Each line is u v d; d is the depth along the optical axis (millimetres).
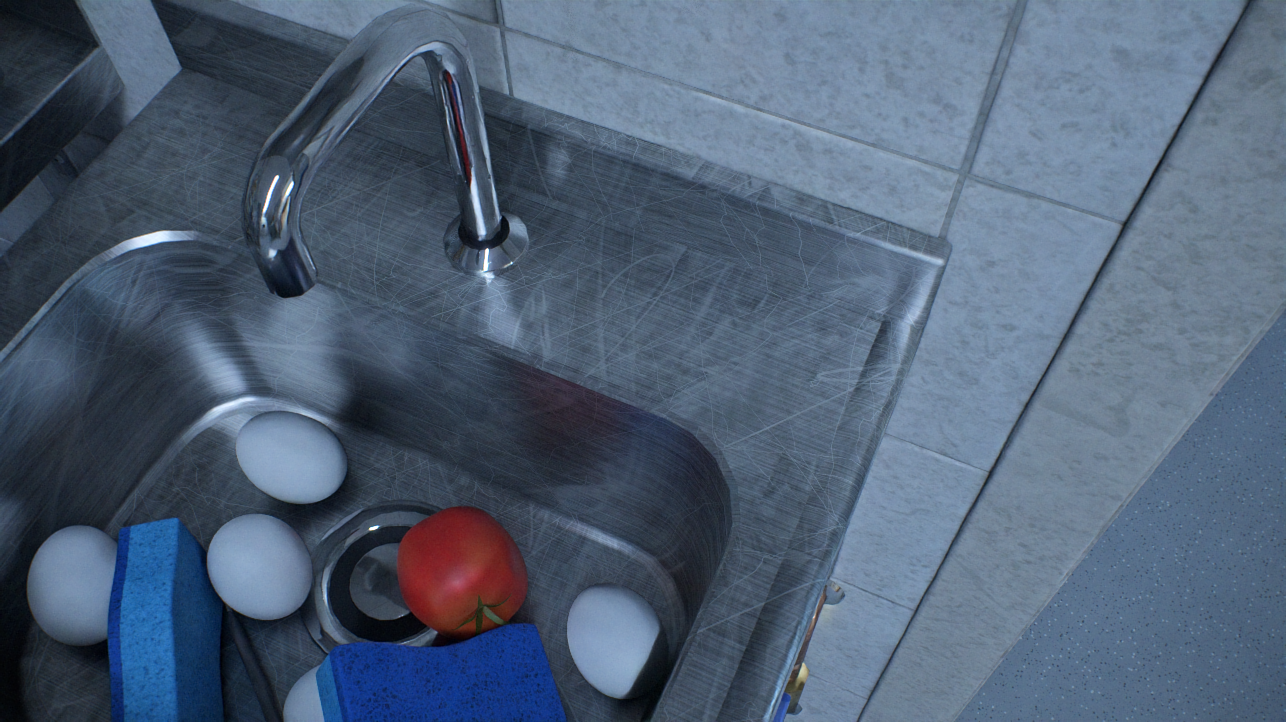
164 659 485
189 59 588
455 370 534
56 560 533
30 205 868
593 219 543
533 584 575
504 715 503
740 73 452
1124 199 421
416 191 553
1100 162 413
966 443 589
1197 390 474
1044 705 1270
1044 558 632
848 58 424
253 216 360
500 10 485
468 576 513
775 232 498
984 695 1276
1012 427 562
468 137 465
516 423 546
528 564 581
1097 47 377
